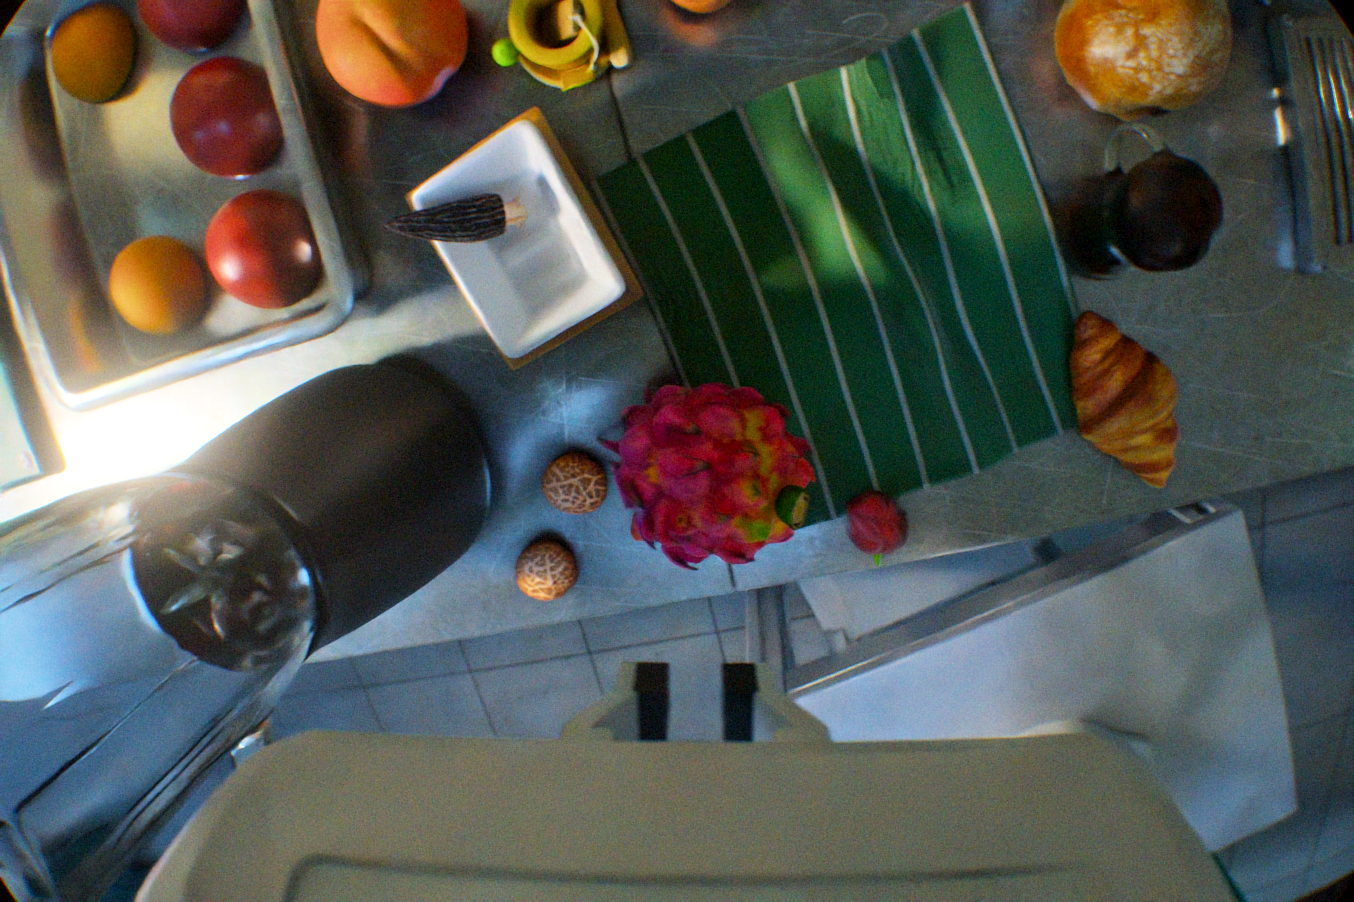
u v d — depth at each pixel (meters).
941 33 0.376
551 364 0.457
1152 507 0.446
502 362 0.459
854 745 0.147
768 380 0.445
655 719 0.185
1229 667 0.563
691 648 1.536
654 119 0.407
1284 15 0.332
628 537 0.488
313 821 0.124
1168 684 0.573
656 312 0.439
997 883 0.112
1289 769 0.589
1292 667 1.419
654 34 0.393
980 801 0.128
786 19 0.384
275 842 0.118
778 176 0.404
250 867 0.110
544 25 0.383
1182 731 0.586
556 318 0.404
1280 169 0.376
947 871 0.113
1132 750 0.573
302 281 0.439
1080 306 0.414
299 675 1.668
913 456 0.450
